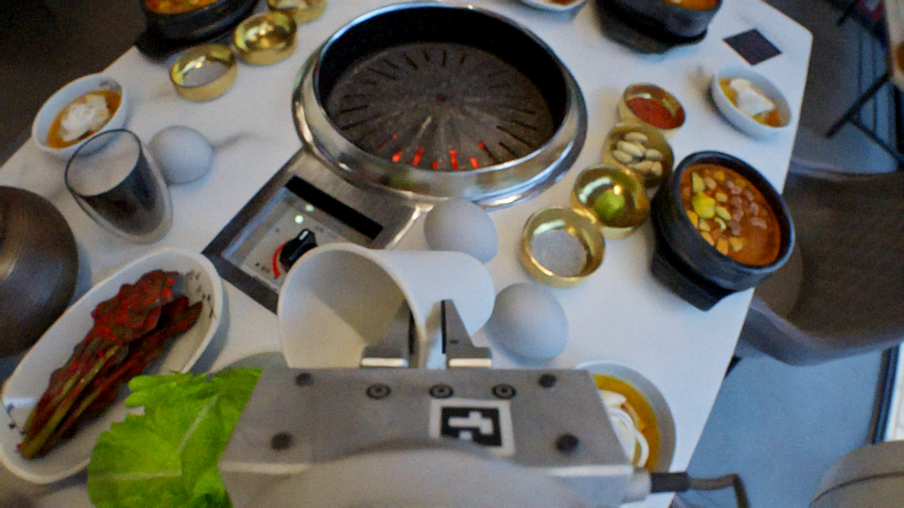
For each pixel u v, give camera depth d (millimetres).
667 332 482
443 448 113
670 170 515
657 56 635
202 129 548
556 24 644
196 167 486
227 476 128
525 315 415
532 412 144
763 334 702
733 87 600
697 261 456
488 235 447
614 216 515
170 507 308
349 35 587
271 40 599
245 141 543
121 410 425
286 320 255
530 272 482
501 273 495
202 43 571
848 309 678
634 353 472
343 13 631
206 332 423
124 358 409
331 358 277
